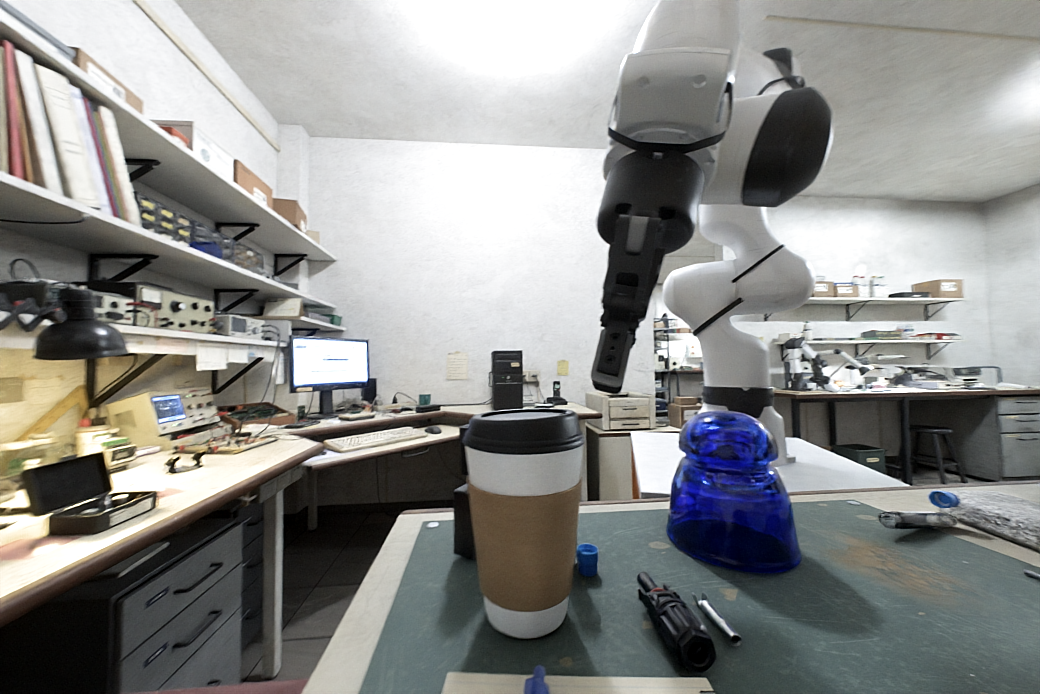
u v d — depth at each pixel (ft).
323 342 6.576
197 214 5.797
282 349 6.112
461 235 8.828
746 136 1.065
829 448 9.975
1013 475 9.668
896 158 9.839
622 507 1.130
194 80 5.759
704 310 2.271
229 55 6.337
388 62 6.524
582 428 7.053
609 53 6.391
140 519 2.268
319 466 4.543
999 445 9.732
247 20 5.702
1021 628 0.593
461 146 8.913
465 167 8.902
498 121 8.144
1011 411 9.739
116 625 2.501
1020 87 7.312
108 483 2.431
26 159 2.798
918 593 0.685
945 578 0.728
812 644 0.565
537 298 8.939
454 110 7.775
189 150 4.213
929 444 11.239
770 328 11.733
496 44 6.183
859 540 0.888
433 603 0.673
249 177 5.399
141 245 3.936
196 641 3.148
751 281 2.163
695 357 24.568
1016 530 0.871
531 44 6.192
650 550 0.853
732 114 1.085
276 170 8.054
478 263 8.839
